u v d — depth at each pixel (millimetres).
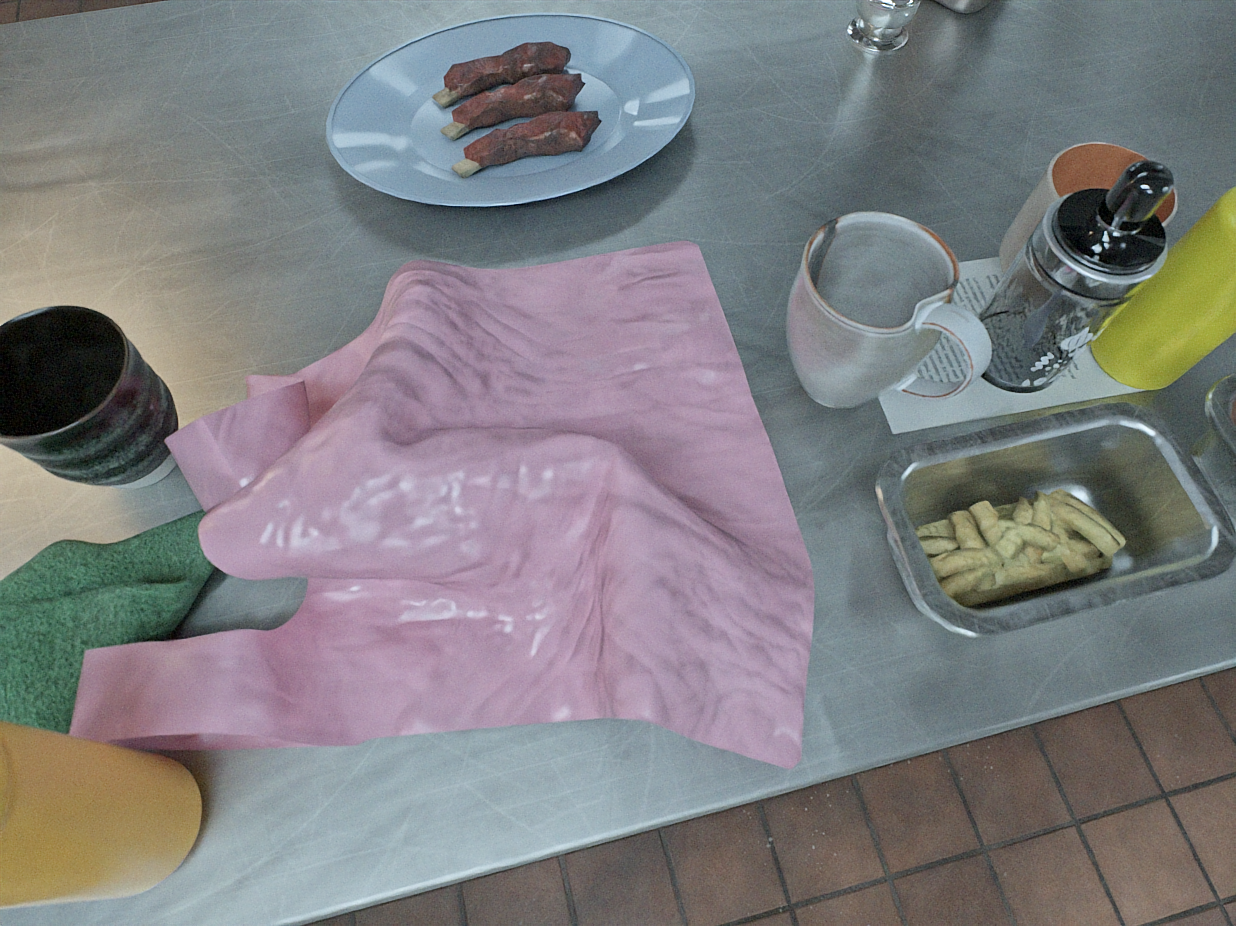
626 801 404
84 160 594
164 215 571
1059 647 443
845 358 430
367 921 1163
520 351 509
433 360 445
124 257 554
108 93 626
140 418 420
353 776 408
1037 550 445
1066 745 1286
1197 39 676
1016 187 596
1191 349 471
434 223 571
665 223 574
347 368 512
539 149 584
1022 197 592
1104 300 424
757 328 535
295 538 385
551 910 1173
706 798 406
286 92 629
